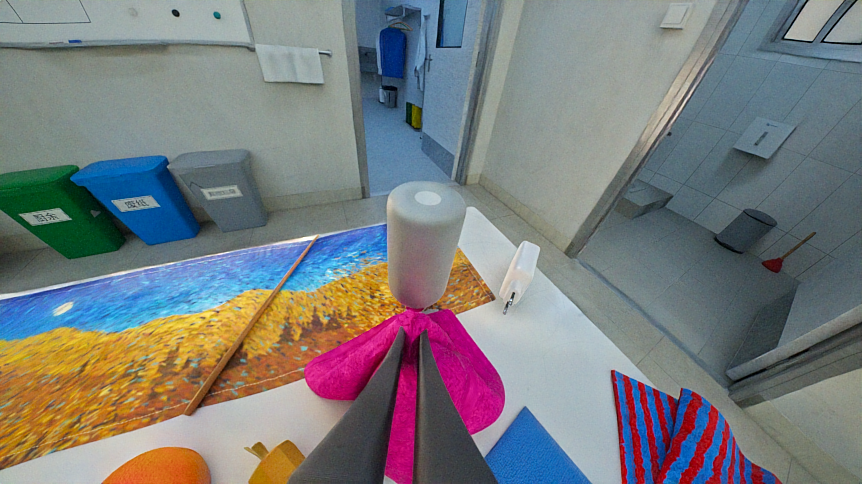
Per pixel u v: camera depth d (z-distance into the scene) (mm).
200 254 1153
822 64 1210
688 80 790
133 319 209
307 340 220
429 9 3096
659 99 892
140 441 141
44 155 845
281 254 308
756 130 1563
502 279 316
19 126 753
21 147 789
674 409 193
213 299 241
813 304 766
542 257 1440
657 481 148
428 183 171
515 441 172
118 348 186
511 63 1577
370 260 318
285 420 168
